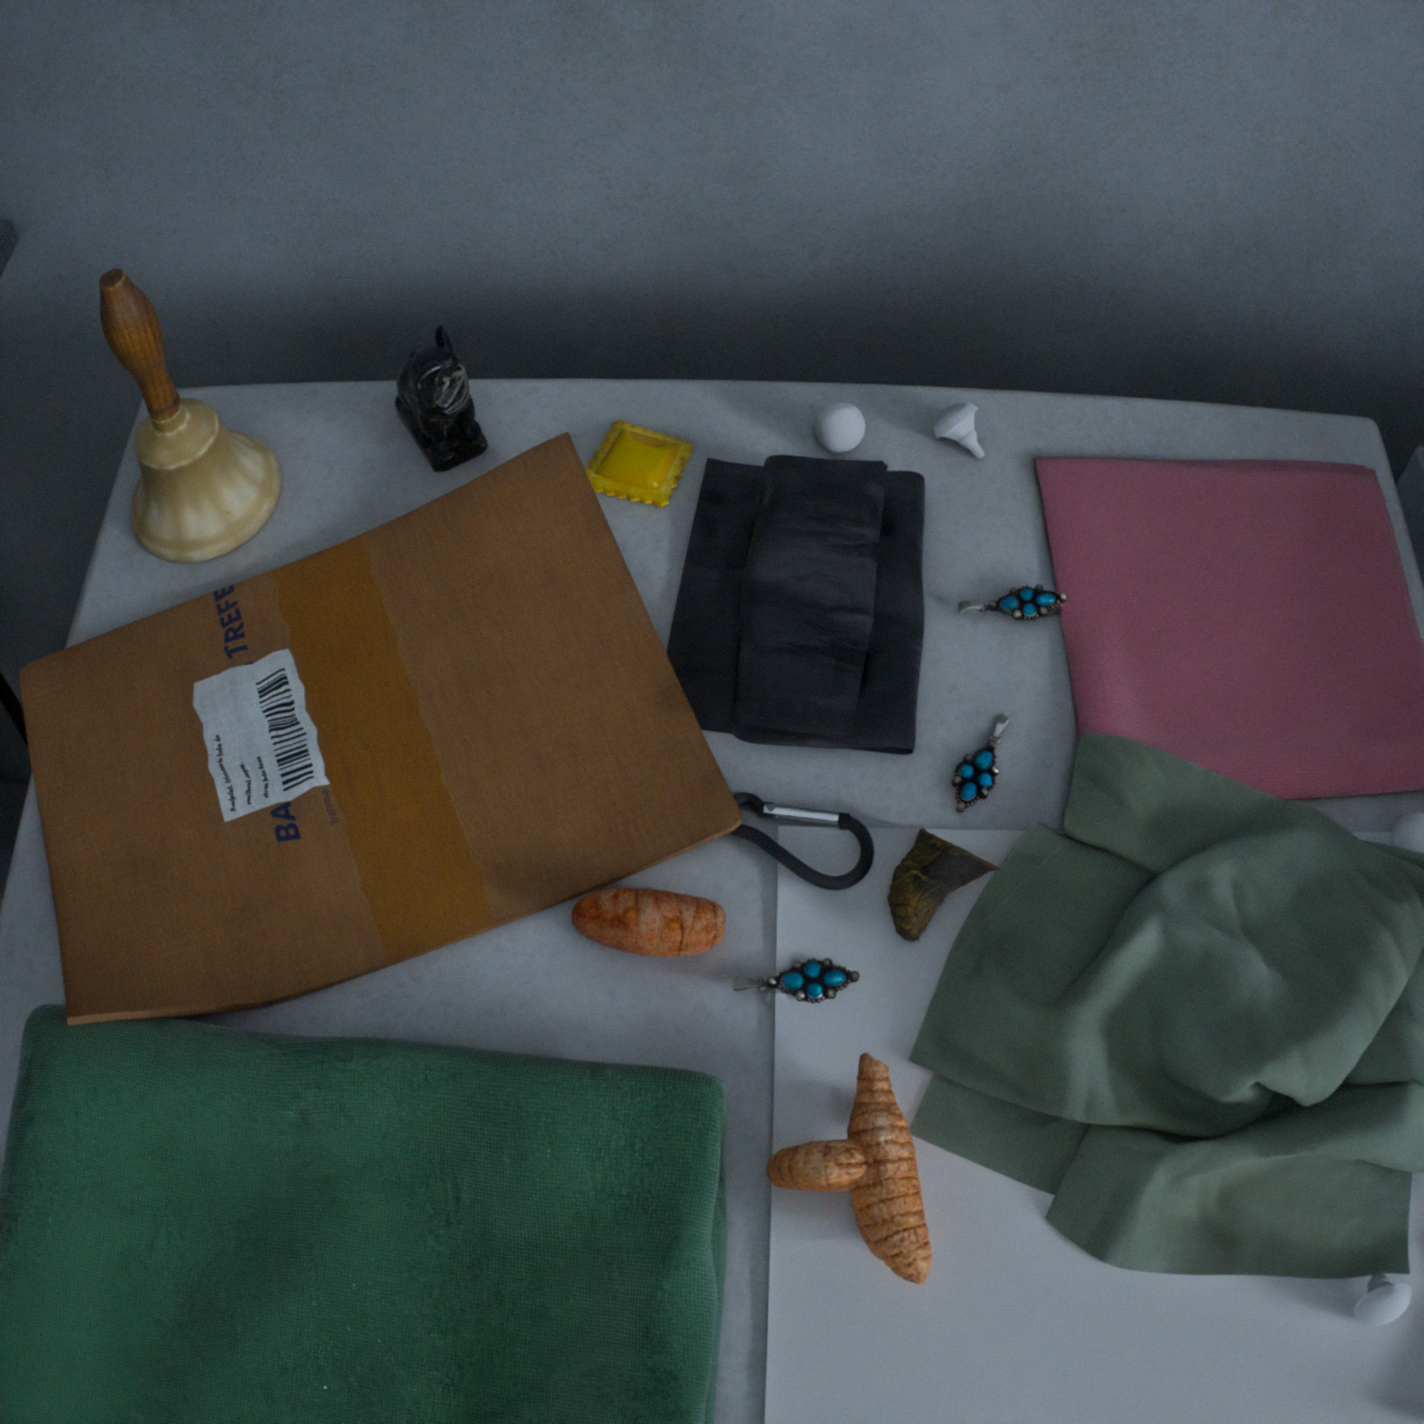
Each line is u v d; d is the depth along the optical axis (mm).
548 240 838
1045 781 609
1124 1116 511
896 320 888
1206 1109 527
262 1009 565
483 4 682
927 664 639
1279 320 857
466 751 617
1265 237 795
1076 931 569
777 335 906
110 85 715
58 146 753
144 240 830
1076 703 623
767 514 657
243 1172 517
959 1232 515
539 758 615
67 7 658
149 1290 490
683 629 647
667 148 771
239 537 675
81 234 822
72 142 751
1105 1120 512
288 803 606
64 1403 453
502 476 666
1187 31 667
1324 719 616
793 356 923
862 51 704
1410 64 655
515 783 609
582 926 567
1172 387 925
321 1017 563
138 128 747
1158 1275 502
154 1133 514
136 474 703
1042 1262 508
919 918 562
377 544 667
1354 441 702
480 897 584
